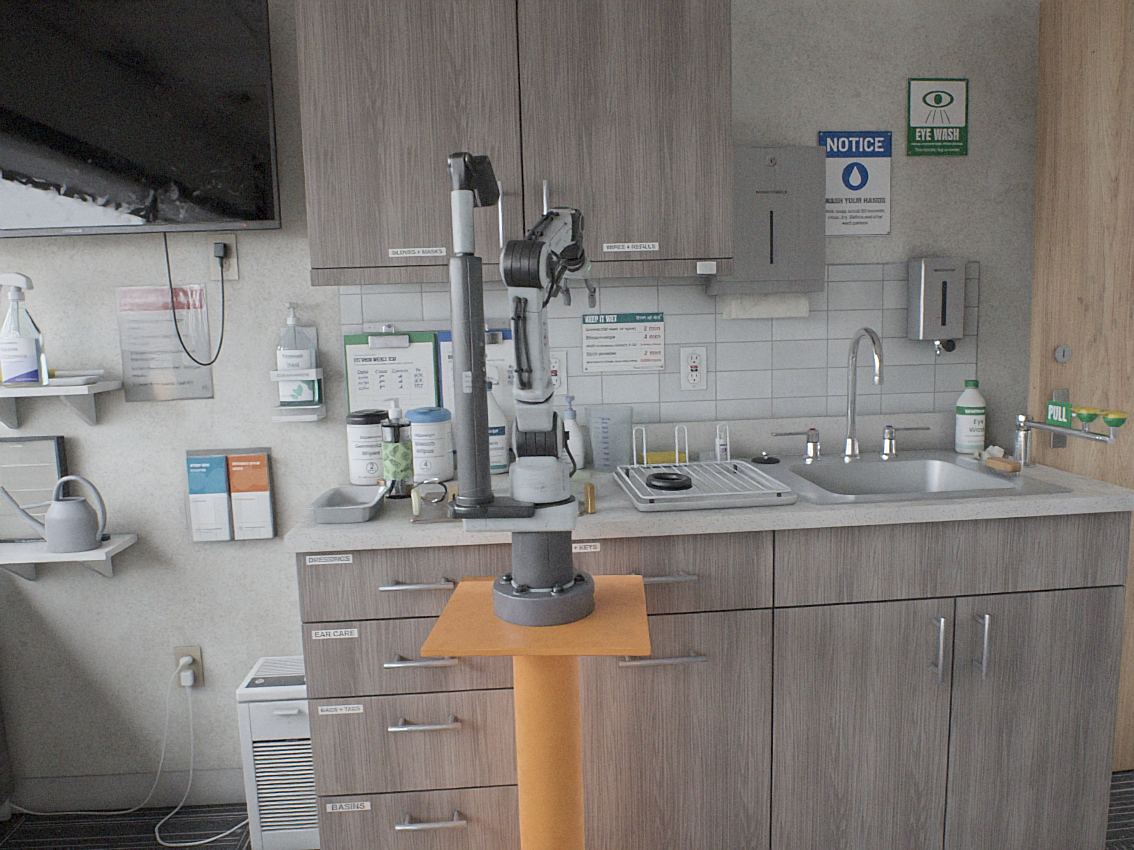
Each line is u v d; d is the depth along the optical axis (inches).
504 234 66.40
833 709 64.06
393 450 68.33
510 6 65.75
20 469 78.66
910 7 80.75
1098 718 65.97
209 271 79.08
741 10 79.61
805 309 81.16
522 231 68.10
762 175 77.51
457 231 47.94
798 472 79.00
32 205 72.29
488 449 49.89
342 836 62.42
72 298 78.44
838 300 83.95
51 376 77.14
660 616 62.01
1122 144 76.91
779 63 80.53
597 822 63.81
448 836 63.05
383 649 60.76
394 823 62.59
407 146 66.56
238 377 80.57
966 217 83.88
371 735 61.55
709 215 69.06
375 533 58.29
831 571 62.57
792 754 64.29
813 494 65.78
